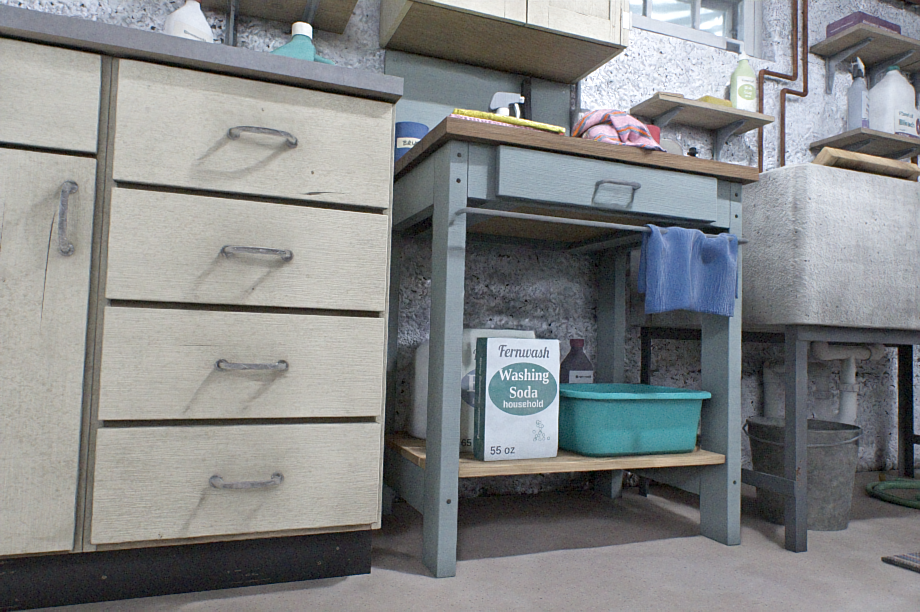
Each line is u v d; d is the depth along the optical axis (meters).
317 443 1.096
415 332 1.768
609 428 1.369
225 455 1.042
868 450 2.383
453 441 1.207
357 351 1.127
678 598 1.127
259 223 1.076
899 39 2.244
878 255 1.483
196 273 1.037
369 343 1.136
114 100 1.021
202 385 1.033
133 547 1.006
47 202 0.965
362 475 1.122
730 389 1.455
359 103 1.147
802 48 2.356
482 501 1.769
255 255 1.071
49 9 1.486
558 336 1.931
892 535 1.559
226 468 1.041
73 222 0.976
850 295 1.445
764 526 1.604
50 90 0.972
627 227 1.319
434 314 1.267
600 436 1.365
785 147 2.309
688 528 1.566
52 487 0.953
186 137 1.040
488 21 1.602
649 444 1.414
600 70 2.025
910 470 2.308
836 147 2.320
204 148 1.049
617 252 1.886
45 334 0.957
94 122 0.992
